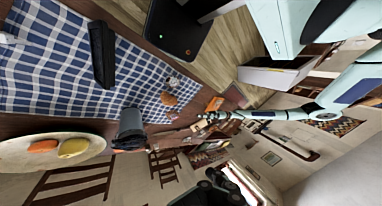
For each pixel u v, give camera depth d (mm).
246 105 3181
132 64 345
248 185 2391
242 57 1609
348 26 246
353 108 2541
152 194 1211
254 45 1570
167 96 470
